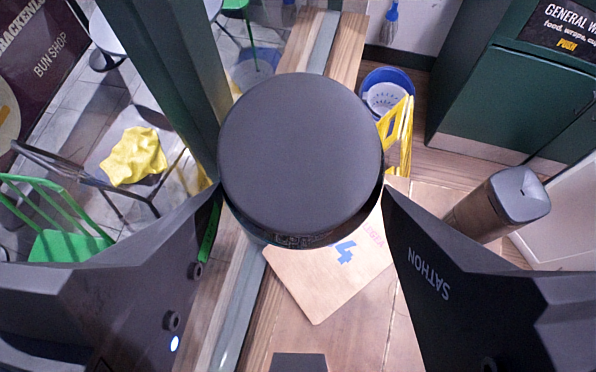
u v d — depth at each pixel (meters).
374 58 1.980
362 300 0.439
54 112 1.941
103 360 0.061
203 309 1.426
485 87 1.236
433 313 0.086
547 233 1.222
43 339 0.058
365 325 0.425
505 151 1.556
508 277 0.057
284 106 0.082
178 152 1.248
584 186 0.920
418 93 1.889
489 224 0.353
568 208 1.043
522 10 0.915
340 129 0.081
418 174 1.668
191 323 1.402
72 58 1.815
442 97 1.554
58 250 1.096
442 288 0.081
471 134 1.523
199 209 0.104
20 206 1.619
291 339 0.421
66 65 1.785
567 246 1.139
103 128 1.865
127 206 1.648
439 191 0.502
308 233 0.082
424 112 1.830
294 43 2.093
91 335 0.057
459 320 0.074
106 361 0.062
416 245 0.095
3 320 0.056
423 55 1.849
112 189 0.979
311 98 0.081
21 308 0.052
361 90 1.580
